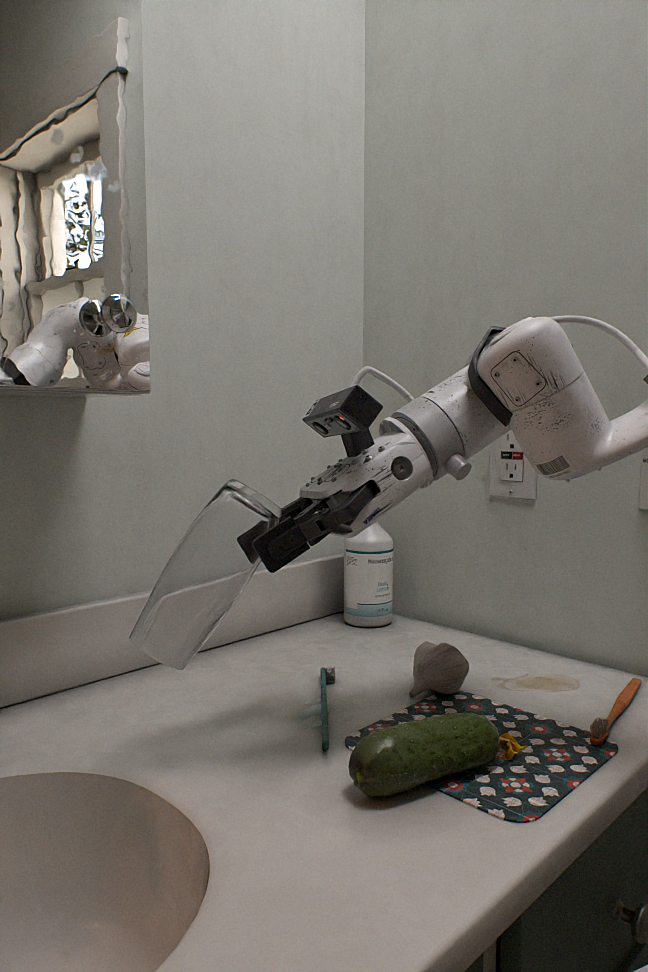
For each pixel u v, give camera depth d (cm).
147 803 55.8
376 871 45.1
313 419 64.1
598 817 53.1
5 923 56.6
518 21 86.6
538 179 86.2
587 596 85.6
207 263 86.8
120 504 80.6
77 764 59.3
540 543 89.6
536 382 55.5
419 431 61.4
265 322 94.2
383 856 46.7
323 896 42.8
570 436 56.5
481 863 46.0
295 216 96.6
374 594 97.5
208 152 85.7
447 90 94.5
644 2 76.1
